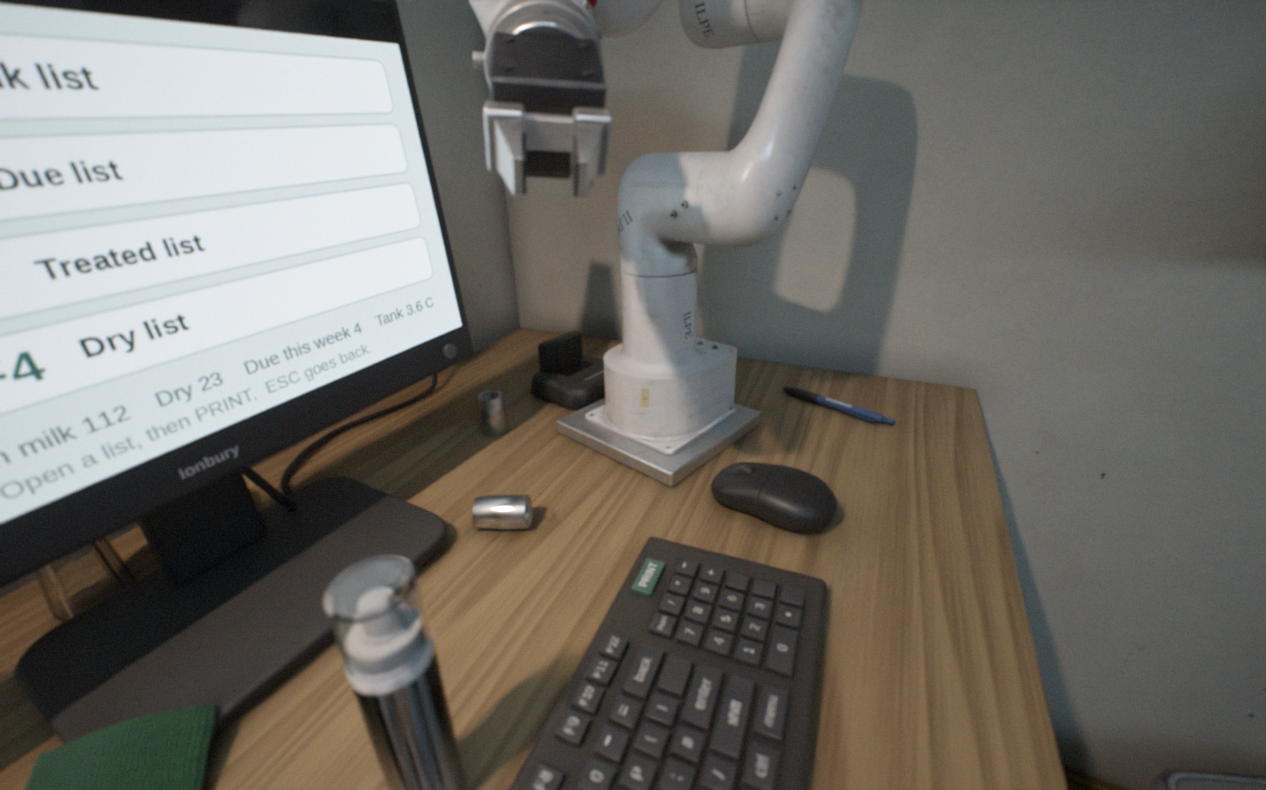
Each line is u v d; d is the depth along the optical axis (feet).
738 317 2.760
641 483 1.793
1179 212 1.897
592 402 2.289
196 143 1.105
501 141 0.910
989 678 1.122
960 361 2.386
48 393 0.967
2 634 1.320
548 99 0.960
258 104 1.190
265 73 1.194
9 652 1.271
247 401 1.247
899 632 1.231
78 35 0.943
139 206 1.041
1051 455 2.370
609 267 2.978
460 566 1.474
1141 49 1.788
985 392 2.389
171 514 1.318
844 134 2.251
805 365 2.702
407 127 1.508
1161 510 2.266
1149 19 1.755
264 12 1.180
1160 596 2.393
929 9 1.983
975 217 2.162
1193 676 2.460
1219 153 1.801
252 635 1.226
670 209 1.596
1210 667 2.414
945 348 2.392
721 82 2.380
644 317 1.813
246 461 1.265
